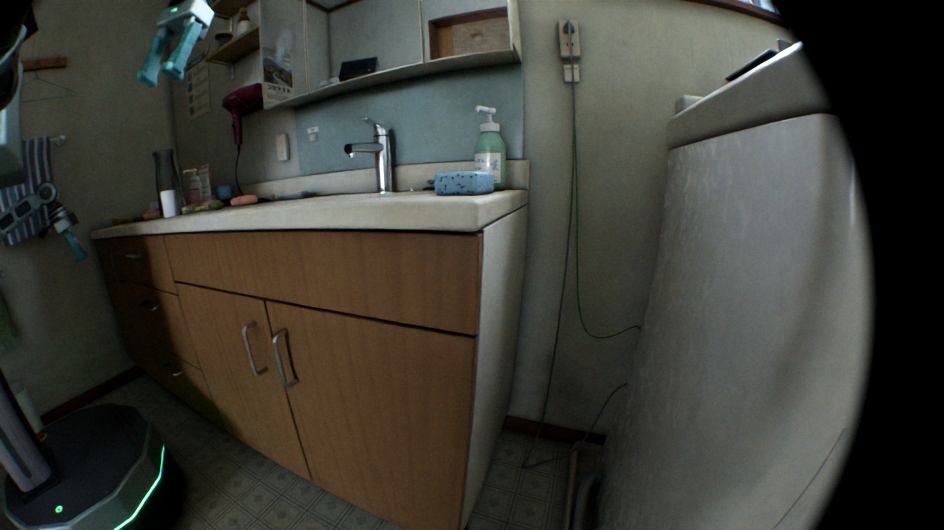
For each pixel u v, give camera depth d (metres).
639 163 0.597
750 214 0.215
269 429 0.749
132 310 1.050
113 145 1.108
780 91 0.126
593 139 0.629
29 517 0.343
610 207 0.665
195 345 0.803
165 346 0.955
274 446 0.775
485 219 0.349
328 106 0.907
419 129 0.808
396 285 0.410
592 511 0.661
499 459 0.900
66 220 0.613
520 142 0.703
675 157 0.435
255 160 1.149
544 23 0.571
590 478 0.668
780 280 0.166
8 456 0.360
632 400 0.581
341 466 0.643
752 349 0.202
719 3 0.322
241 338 0.652
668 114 0.522
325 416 0.598
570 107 0.627
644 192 0.613
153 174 1.326
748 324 0.215
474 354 0.392
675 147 0.445
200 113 1.217
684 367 0.359
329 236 0.435
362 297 0.445
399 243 0.386
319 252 0.454
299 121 0.977
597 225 0.694
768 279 0.185
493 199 0.383
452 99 0.737
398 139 0.846
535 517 0.697
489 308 0.433
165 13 0.316
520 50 0.608
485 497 0.778
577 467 0.806
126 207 1.238
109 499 0.469
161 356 1.022
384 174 0.833
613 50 0.526
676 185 0.439
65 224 0.613
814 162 0.106
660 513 0.304
